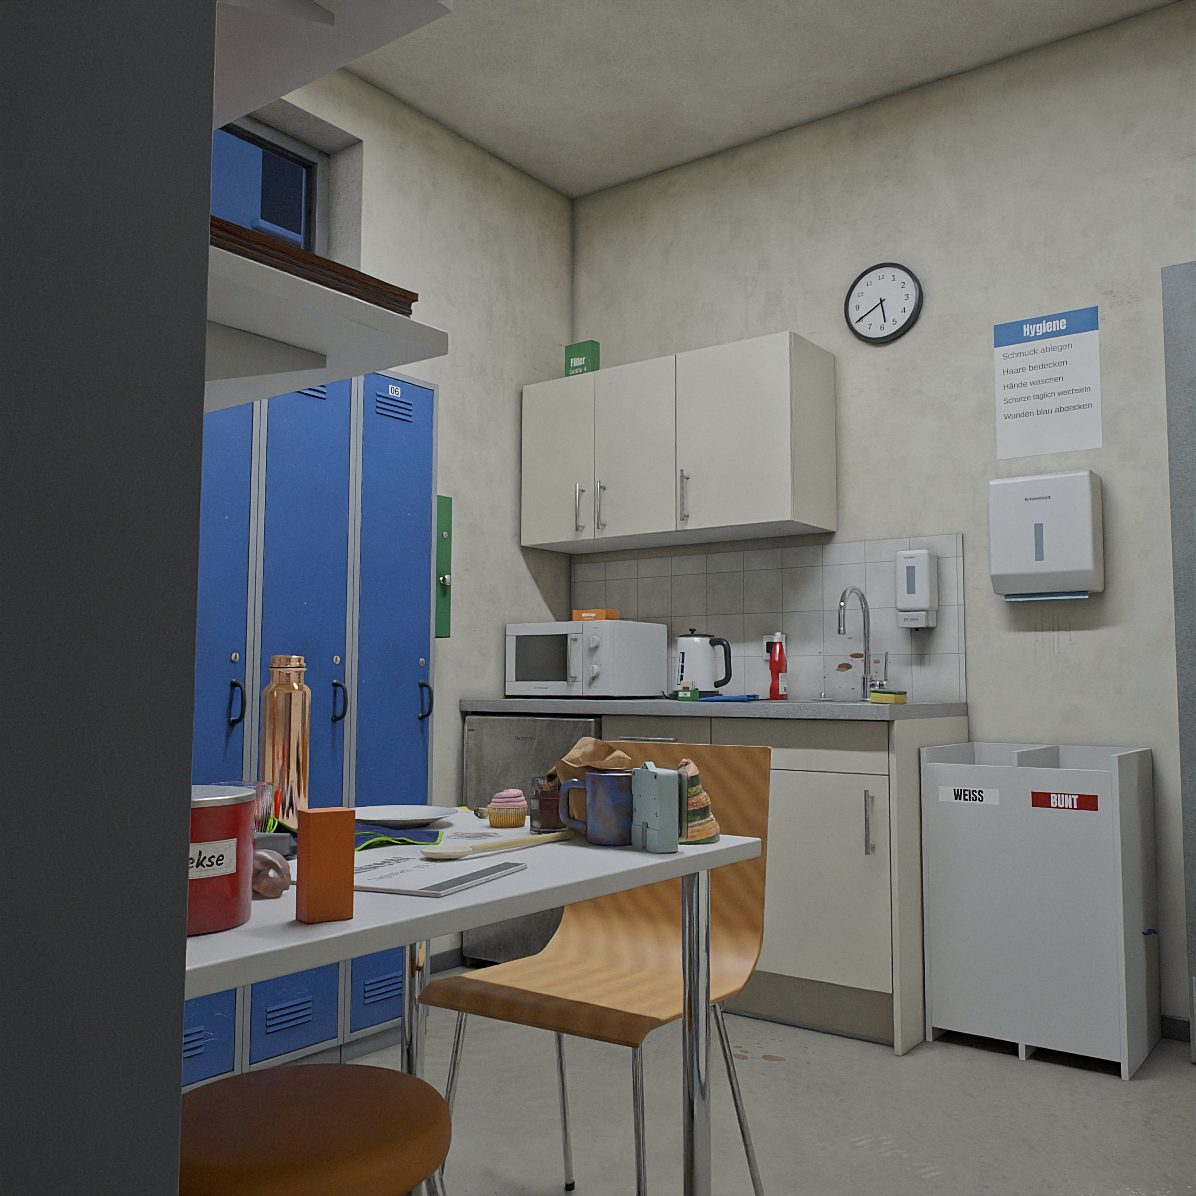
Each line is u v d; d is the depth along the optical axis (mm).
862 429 3655
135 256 695
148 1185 675
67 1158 636
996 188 3442
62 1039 637
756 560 3851
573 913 2094
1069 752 3187
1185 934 2997
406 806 1810
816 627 3699
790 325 3841
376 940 998
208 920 958
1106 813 2746
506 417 4078
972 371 3448
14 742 622
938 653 3446
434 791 3698
